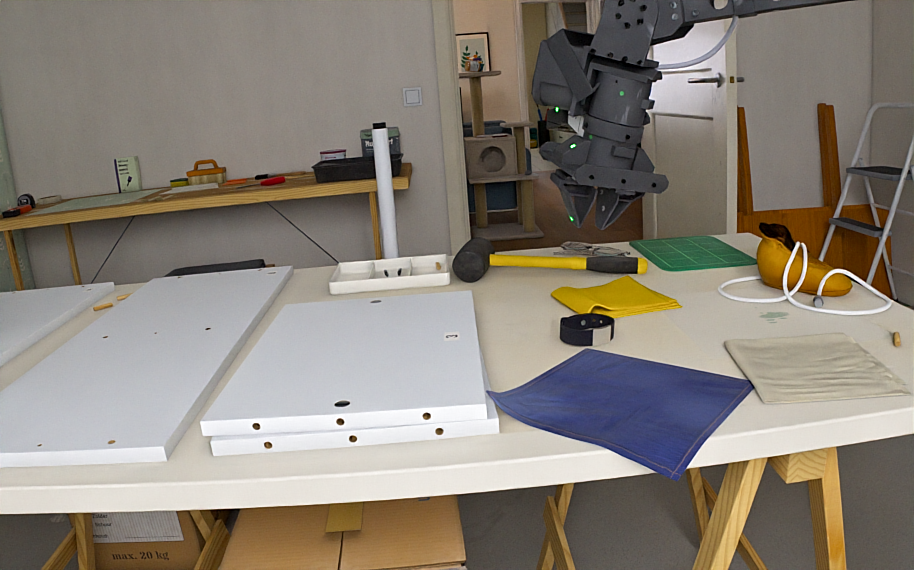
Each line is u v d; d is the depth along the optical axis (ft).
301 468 1.983
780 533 5.115
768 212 10.184
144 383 2.553
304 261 10.611
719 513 2.398
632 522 5.510
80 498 1.929
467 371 2.337
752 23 9.935
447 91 9.987
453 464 1.955
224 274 4.220
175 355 2.841
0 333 3.330
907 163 8.103
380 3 9.652
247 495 1.945
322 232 10.506
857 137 10.475
